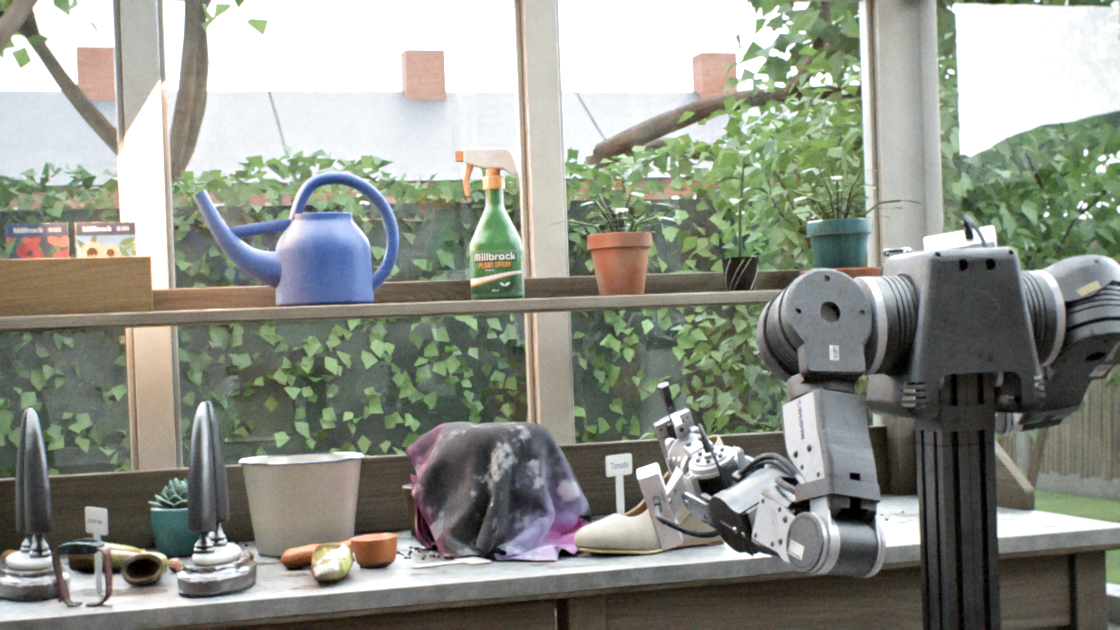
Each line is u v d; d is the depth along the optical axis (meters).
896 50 2.751
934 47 2.771
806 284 1.610
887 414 1.675
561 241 2.589
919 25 2.763
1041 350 1.654
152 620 1.788
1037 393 1.636
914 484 2.634
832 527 1.548
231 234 2.286
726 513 1.674
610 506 2.527
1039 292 1.648
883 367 1.634
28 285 2.165
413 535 2.349
